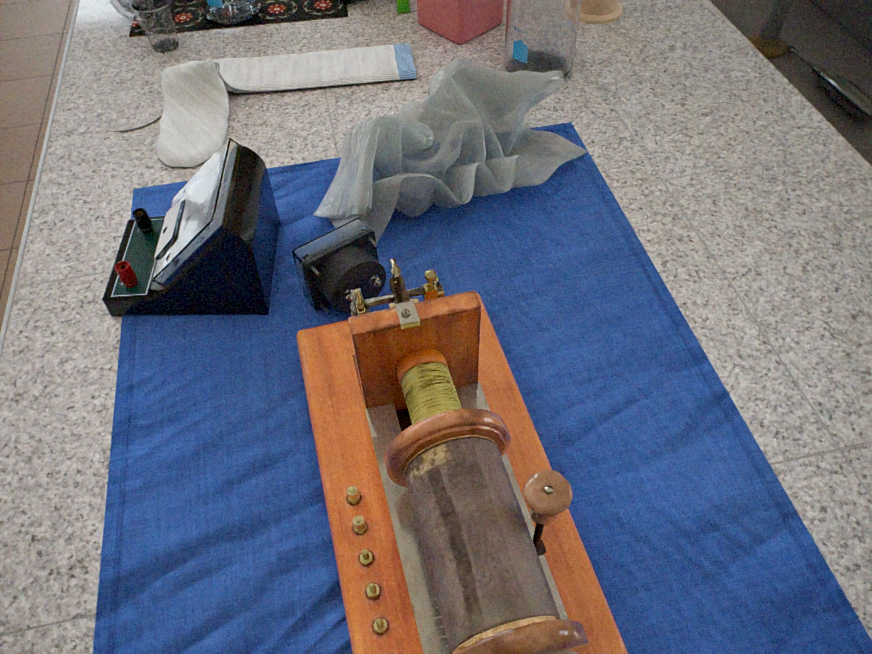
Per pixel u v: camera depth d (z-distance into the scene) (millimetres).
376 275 539
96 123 739
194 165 686
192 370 531
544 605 316
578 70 783
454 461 355
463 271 590
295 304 571
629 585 423
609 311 559
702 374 519
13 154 2151
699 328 547
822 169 666
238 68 785
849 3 998
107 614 419
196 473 476
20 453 490
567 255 600
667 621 409
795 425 491
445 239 615
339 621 413
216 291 544
